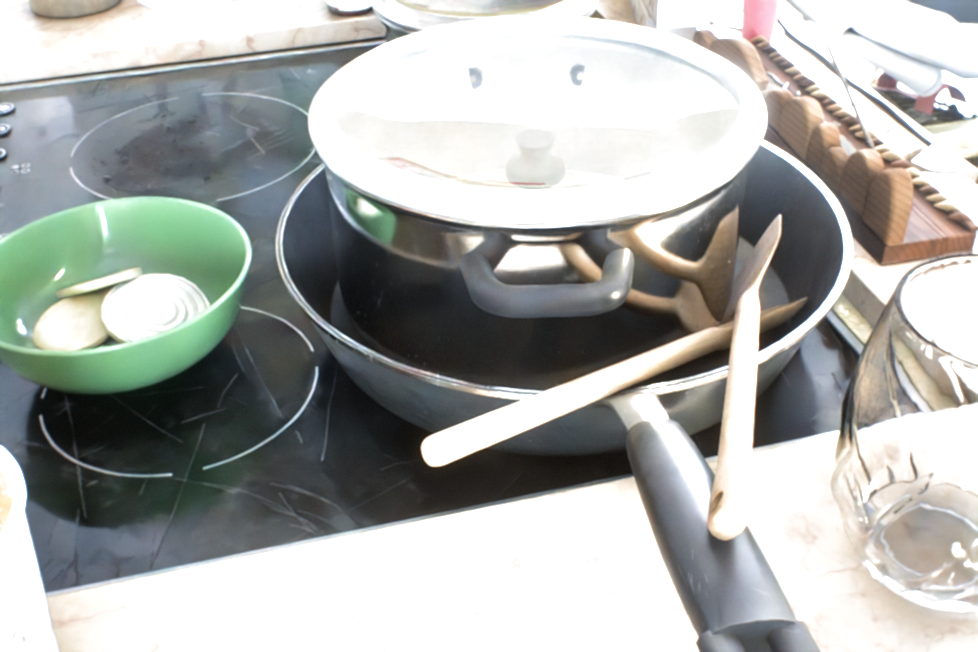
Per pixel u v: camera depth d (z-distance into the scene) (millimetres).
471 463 547
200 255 646
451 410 526
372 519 518
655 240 524
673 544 380
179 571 471
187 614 452
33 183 789
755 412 573
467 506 524
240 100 893
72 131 855
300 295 563
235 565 473
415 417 554
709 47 839
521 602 453
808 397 581
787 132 733
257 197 765
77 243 643
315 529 514
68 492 537
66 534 515
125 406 588
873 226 644
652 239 523
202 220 639
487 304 492
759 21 884
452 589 459
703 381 502
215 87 915
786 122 732
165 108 885
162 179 787
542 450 539
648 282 537
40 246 630
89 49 938
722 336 557
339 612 451
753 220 689
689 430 547
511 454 552
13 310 611
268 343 630
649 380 582
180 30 968
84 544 510
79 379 545
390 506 525
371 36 992
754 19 884
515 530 485
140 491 537
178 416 581
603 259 519
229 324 586
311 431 569
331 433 567
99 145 835
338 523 517
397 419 575
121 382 553
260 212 749
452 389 508
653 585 458
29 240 625
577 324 538
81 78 931
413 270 540
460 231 514
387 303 567
